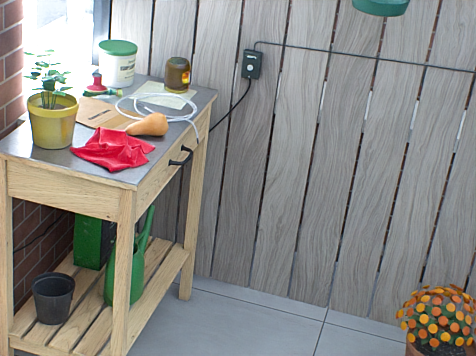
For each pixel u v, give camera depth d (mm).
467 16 2469
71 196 2216
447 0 2465
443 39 2516
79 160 2197
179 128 2445
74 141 2292
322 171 2811
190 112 2557
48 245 2870
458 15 2474
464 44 2506
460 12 2469
